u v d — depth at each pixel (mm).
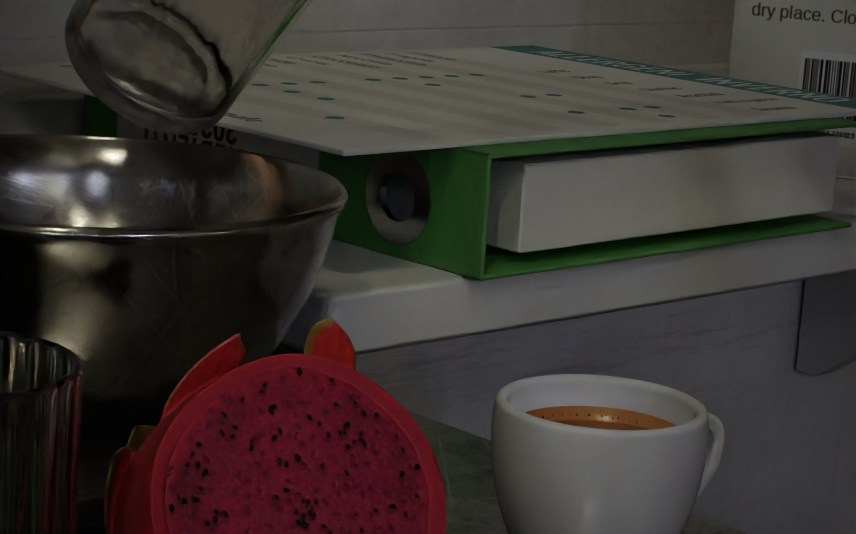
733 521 1675
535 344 1466
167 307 704
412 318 908
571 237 966
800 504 1737
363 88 1082
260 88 1055
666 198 1009
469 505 703
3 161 860
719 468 1647
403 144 897
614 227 986
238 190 858
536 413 652
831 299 1655
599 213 977
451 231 928
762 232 1067
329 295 876
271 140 1014
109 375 713
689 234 1048
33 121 1120
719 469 1647
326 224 752
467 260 922
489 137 935
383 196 960
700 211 1030
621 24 1463
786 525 1728
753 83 1224
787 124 1070
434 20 1336
